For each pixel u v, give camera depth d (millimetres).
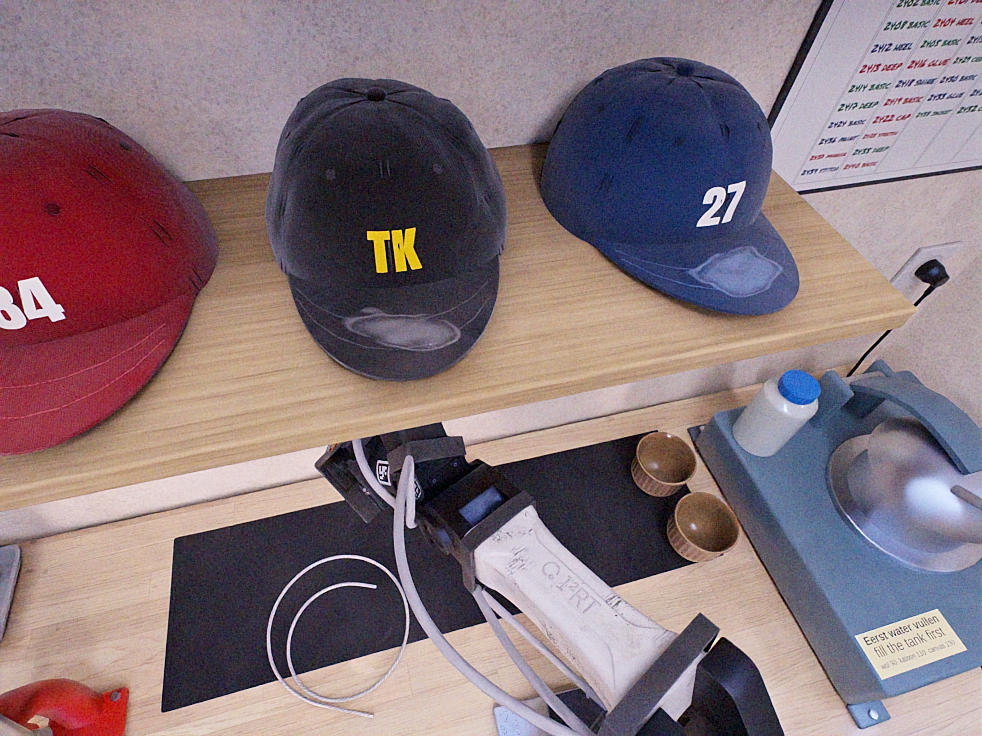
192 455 304
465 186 350
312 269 361
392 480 546
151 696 696
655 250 401
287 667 721
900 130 627
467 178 354
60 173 302
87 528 826
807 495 796
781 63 524
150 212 336
